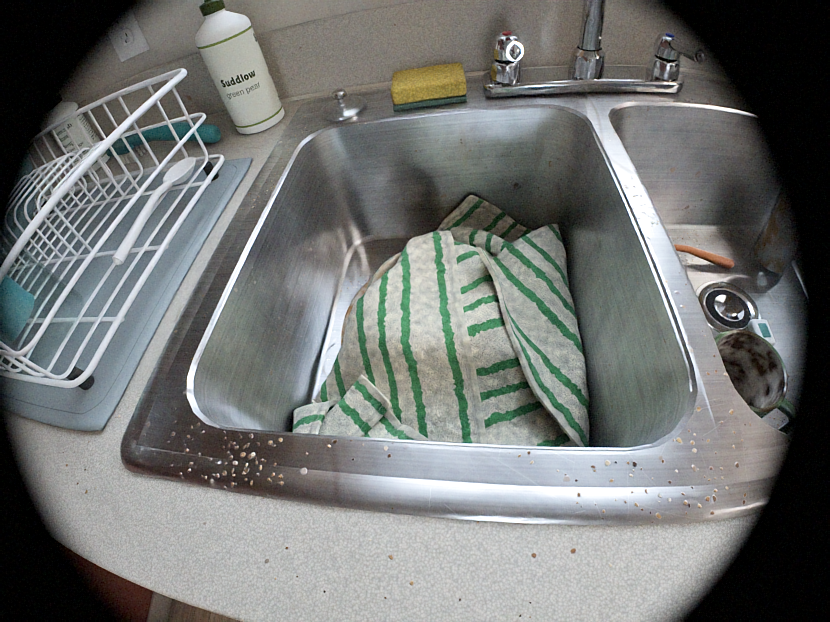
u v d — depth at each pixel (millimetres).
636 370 266
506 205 514
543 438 360
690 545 150
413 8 424
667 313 226
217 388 286
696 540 151
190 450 224
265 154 445
